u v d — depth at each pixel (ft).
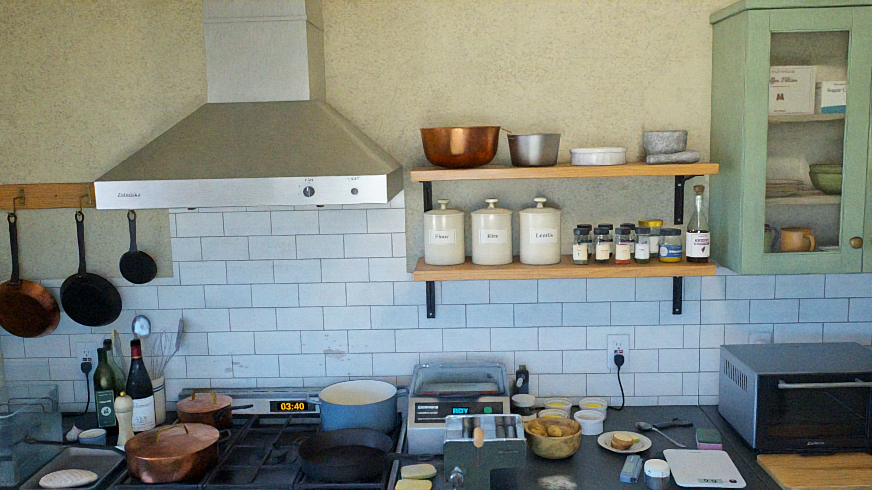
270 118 7.058
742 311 8.193
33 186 8.246
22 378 8.599
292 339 8.420
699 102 7.937
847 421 6.925
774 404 7.332
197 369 8.508
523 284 8.240
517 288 8.249
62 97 8.174
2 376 8.565
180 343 8.474
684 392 8.340
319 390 8.376
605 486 6.524
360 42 7.980
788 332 8.206
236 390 8.447
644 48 7.882
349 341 8.399
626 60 7.906
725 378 7.618
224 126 7.013
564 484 6.580
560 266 7.489
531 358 8.350
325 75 8.040
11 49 8.123
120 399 7.448
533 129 8.038
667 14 7.828
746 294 8.166
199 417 7.631
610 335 8.266
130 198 6.629
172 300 8.409
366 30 7.960
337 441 7.362
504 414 6.886
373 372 8.438
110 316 8.223
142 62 8.091
